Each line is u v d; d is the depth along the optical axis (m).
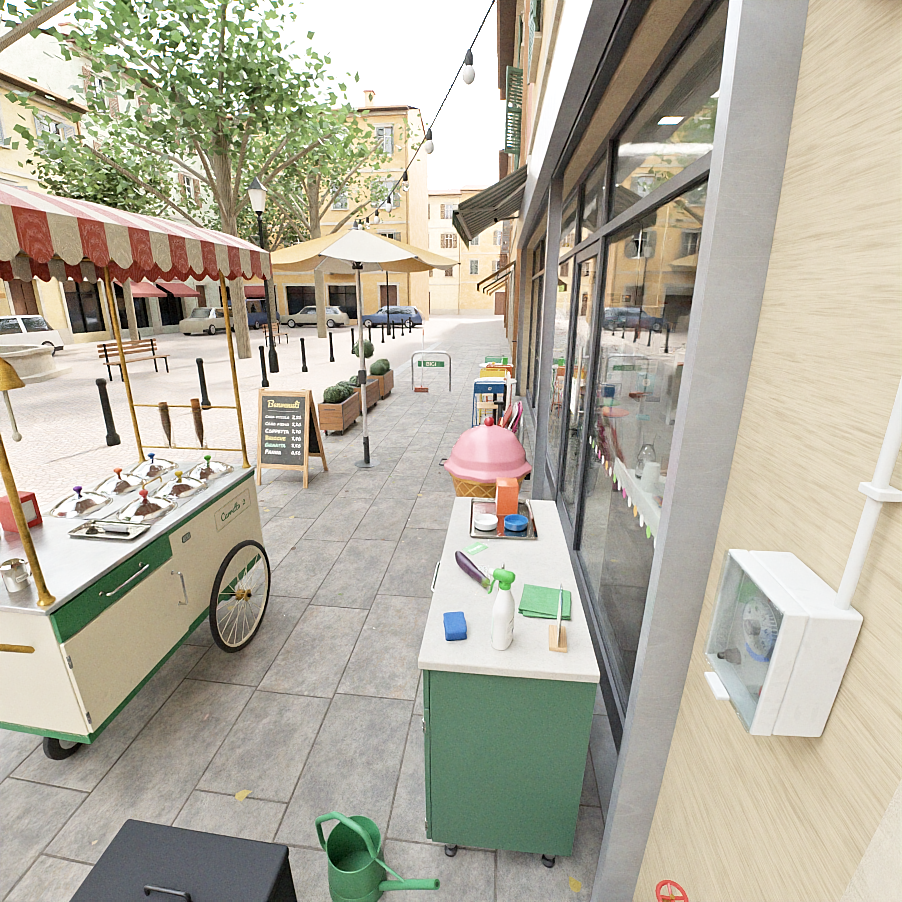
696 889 0.925
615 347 8.629
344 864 1.538
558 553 1.804
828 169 0.630
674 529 0.944
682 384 0.894
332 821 1.680
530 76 7.150
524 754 1.344
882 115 0.531
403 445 6.153
